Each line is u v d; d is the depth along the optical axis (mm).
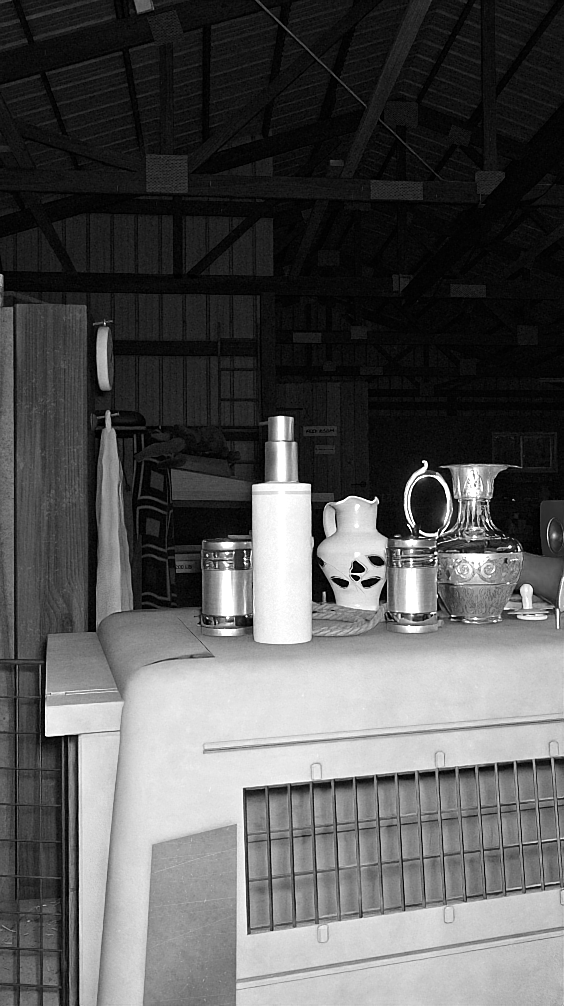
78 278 7992
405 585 820
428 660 712
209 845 629
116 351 8058
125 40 5548
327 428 8585
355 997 647
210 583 813
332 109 8079
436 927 671
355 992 647
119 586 1646
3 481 1631
